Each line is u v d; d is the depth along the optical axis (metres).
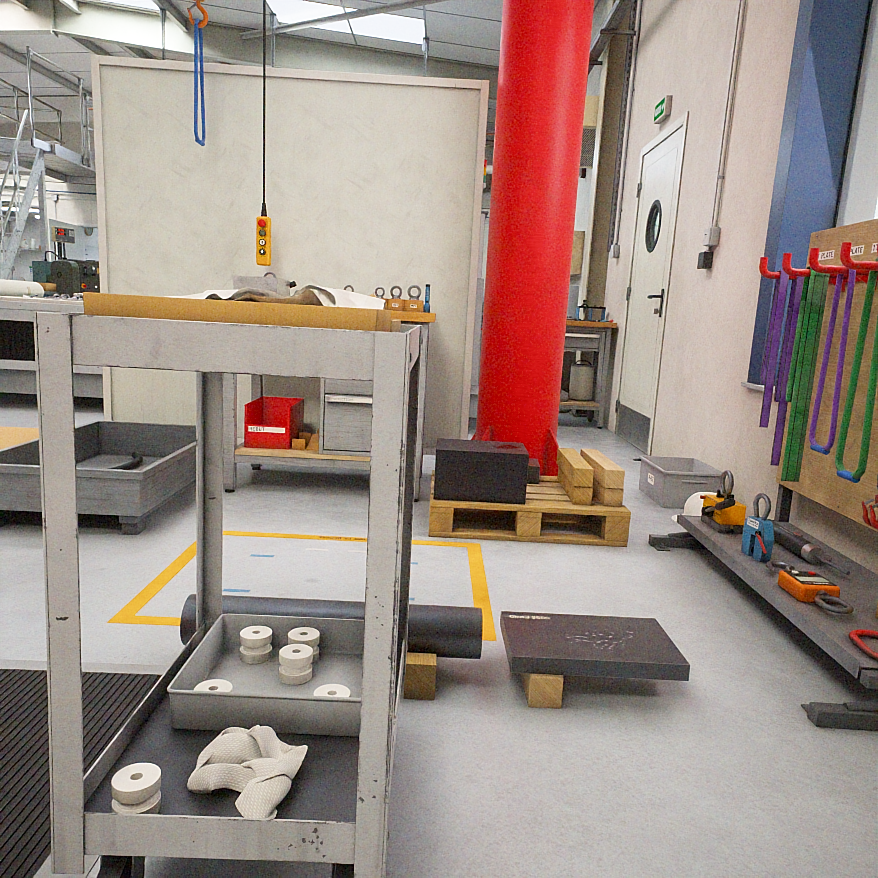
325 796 1.035
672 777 1.421
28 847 1.149
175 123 3.683
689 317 4.195
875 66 2.918
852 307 2.400
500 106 3.456
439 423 3.939
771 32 3.356
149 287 3.820
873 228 2.314
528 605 2.217
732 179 3.690
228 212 3.754
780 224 3.130
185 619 1.695
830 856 1.240
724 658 1.940
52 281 9.635
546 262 3.456
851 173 3.031
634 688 1.752
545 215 3.414
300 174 3.721
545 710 1.631
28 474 2.615
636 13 5.861
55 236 9.641
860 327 2.156
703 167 4.115
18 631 1.886
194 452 3.199
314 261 3.795
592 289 6.558
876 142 2.874
